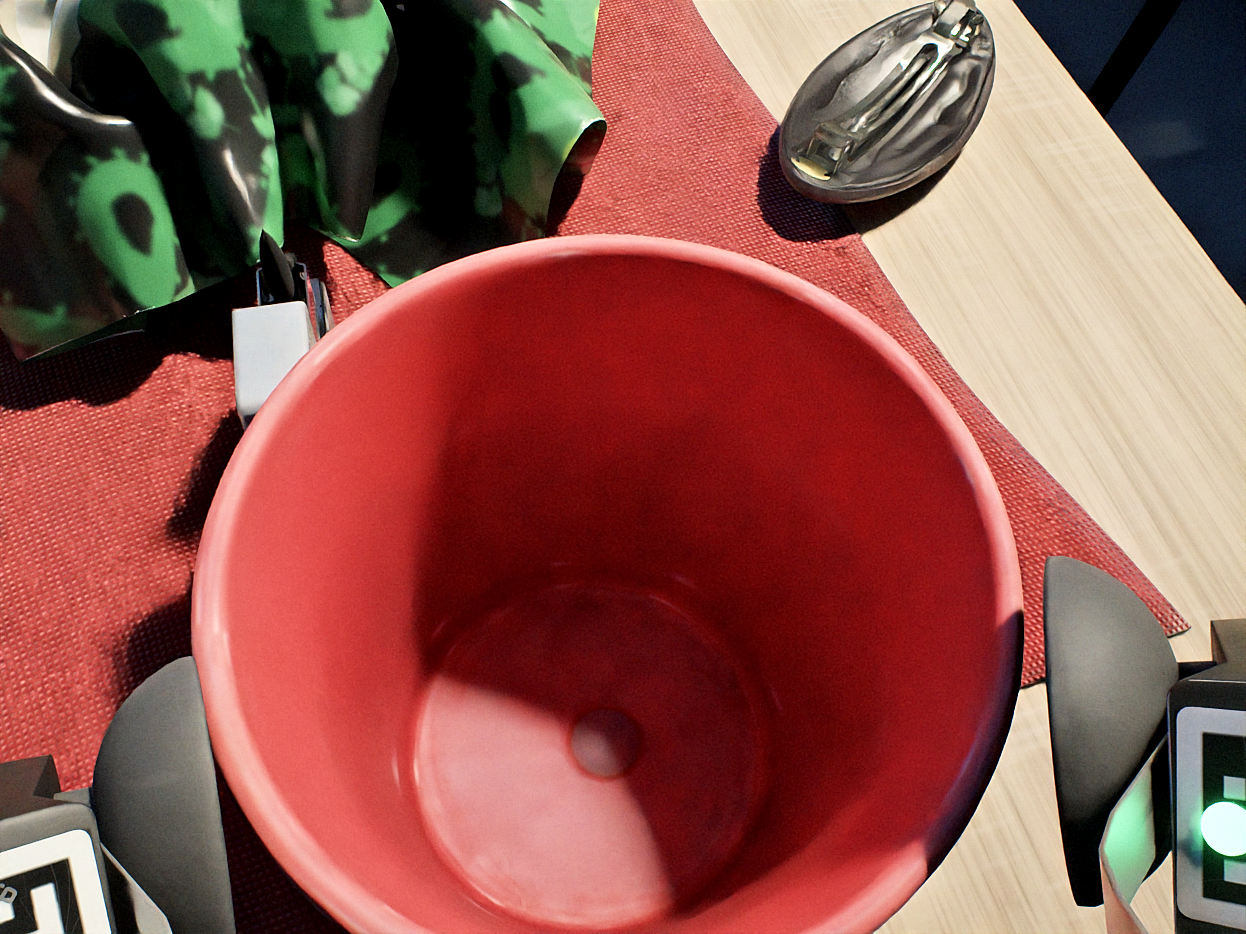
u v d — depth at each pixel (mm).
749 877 183
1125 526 258
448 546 202
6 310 239
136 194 236
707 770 212
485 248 272
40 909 91
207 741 112
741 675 221
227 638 128
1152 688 110
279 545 147
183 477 247
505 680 218
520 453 193
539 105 247
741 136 317
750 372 174
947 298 292
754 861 192
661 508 209
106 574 234
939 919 209
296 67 247
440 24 258
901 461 159
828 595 186
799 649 200
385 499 175
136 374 260
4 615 227
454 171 276
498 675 219
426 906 133
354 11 239
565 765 210
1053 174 320
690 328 172
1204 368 285
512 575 223
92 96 244
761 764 212
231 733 121
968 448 148
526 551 219
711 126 318
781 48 342
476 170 273
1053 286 297
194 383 260
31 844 92
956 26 331
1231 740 90
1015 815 221
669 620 227
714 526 206
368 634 186
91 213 233
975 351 283
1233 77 1529
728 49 340
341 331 150
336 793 147
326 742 156
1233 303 298
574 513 213
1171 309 295
